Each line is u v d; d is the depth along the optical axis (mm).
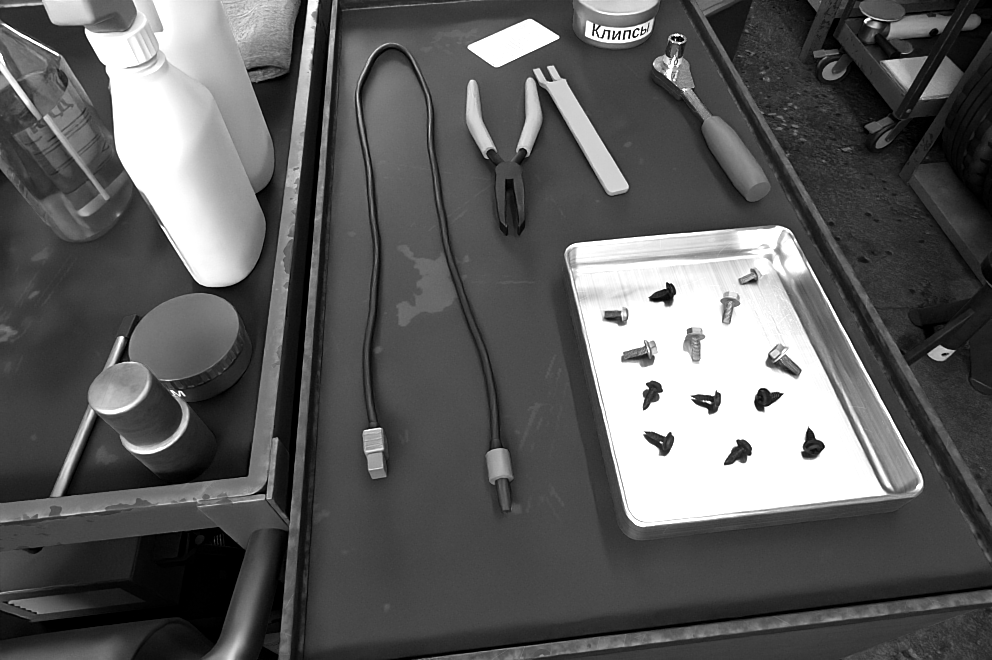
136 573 590
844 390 412
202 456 411
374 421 400
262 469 380
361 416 414
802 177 1785
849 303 463
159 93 400
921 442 398
